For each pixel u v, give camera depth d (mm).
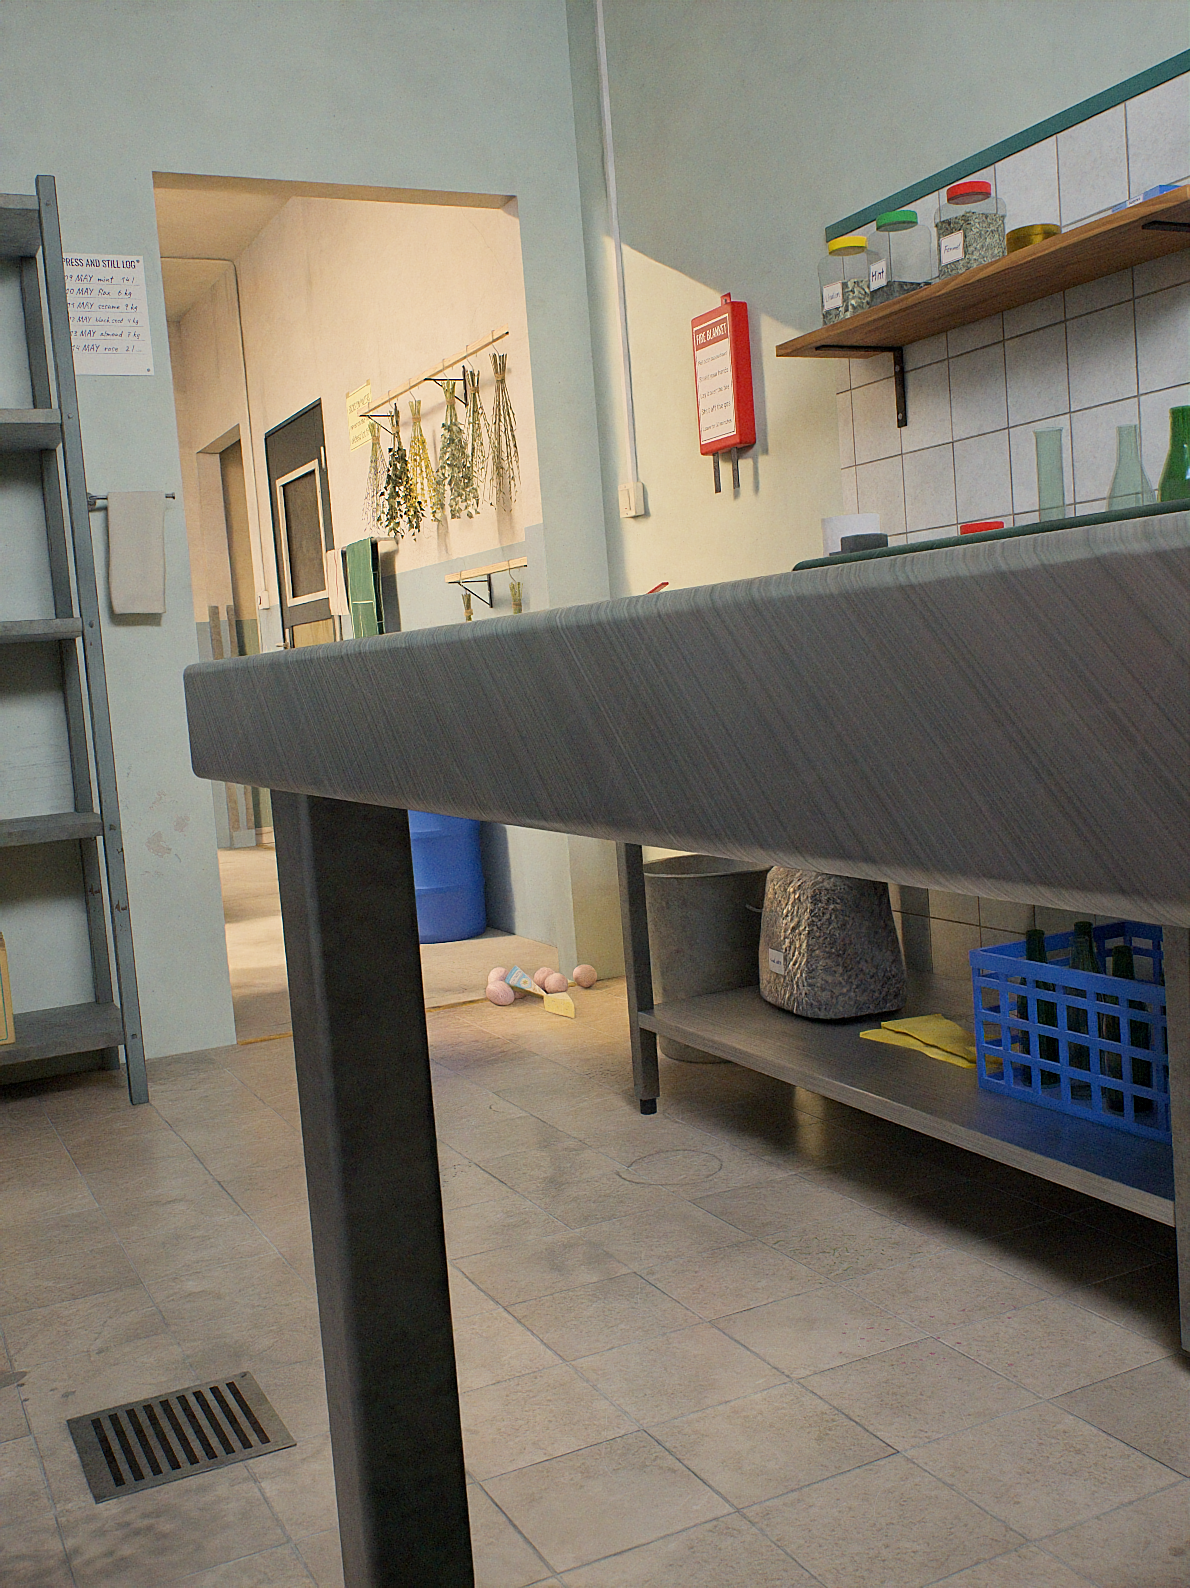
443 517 5174
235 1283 2249
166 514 3643
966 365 2808
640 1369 1879
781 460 3374
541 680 272
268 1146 2906
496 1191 2558
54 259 3135
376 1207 518
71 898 3584
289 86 3728
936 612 175
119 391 3585
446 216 4884
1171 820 147
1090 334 2535
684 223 3627
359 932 512
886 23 2914
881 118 2956
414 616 5522
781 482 3383
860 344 2904
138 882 3649
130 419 3598
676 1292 2097
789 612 201
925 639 177
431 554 5309
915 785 181
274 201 6327
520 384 4100
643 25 3698
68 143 3514
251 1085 3361
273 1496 1649
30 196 3112
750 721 212
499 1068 3344
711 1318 2007
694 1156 2659
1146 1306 1944
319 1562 1519
